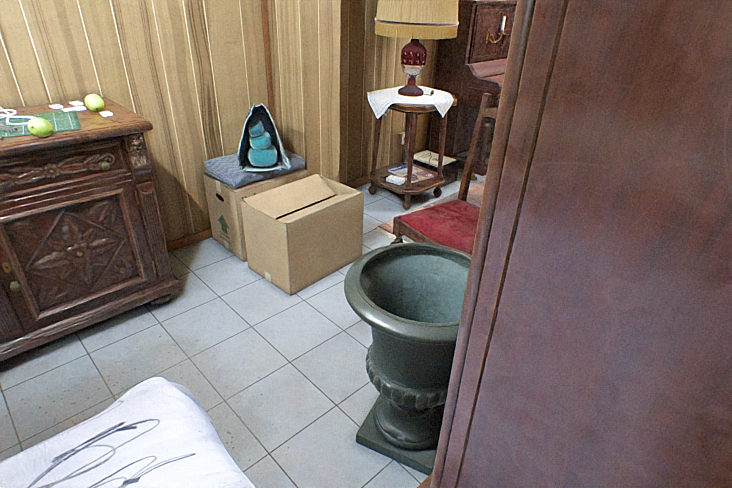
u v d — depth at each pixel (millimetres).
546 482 437
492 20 3430
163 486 650
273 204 2368
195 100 2416
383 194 3448
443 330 1144
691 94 256
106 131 1697
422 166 3650
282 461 1533
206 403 1728
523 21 311
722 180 259
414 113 2892
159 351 1955
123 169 1838
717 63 243
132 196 1903
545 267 360
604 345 346
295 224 2149
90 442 728
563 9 290
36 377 1809
